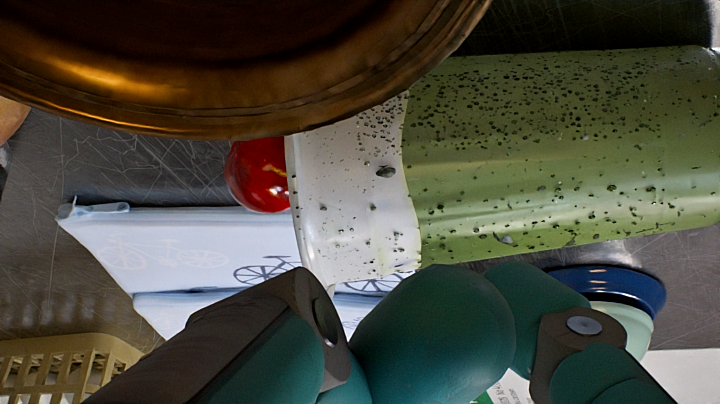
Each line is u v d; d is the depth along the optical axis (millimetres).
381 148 263
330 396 142
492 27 297
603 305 440
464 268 152
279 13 148
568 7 285
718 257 425
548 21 292
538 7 286
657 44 297
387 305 151
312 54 136
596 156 261
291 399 113
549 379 188
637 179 263
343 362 143
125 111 145
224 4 153
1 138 296
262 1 152
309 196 264
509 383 612
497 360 144
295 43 138
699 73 265
